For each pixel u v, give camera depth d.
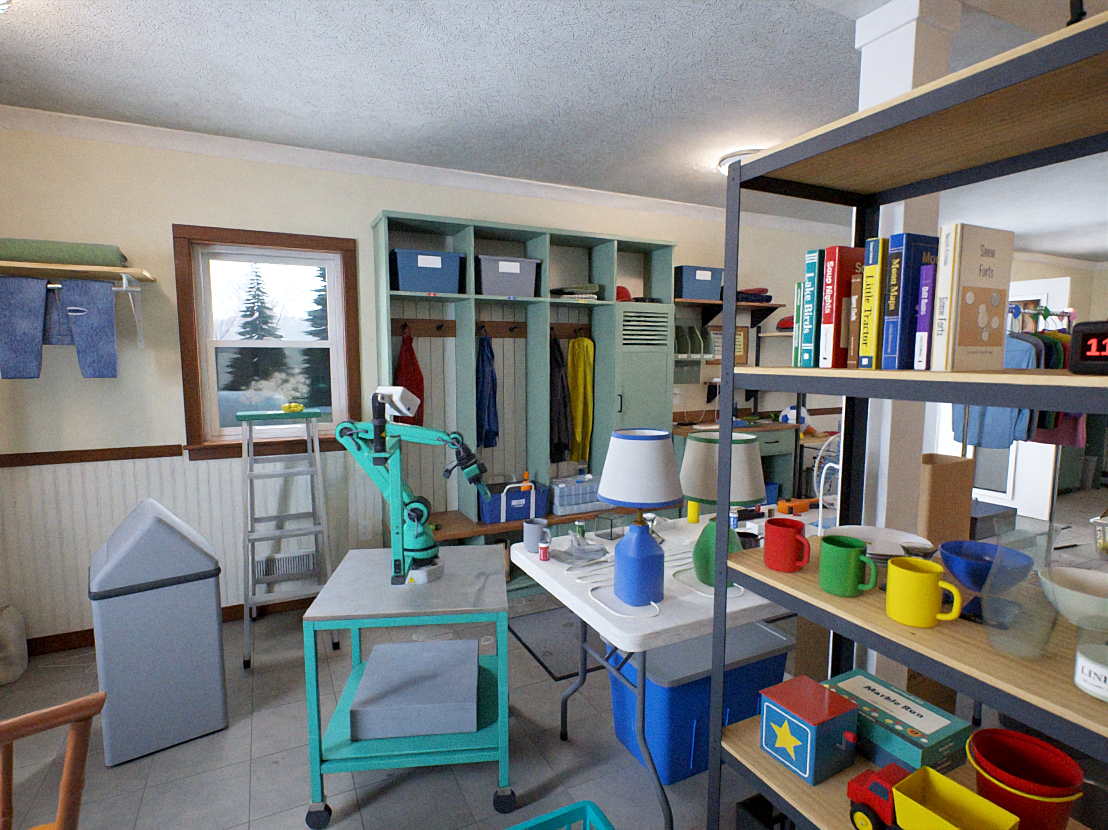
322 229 3.121
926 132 1.028
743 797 1.872
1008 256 1.002
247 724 2.239
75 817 0.873
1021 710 0.798
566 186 3.658
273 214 3.013
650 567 1.545
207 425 3.061
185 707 2.110
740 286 4.433
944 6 1.388
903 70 1.398
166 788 1.908
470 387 3.260
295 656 2.743
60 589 2.772
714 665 1.350
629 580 1.543
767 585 1.197
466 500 3.423
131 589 1.976
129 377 2.811
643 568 1.537
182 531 2.102
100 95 2.387
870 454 1.521
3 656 2.503
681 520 2.354
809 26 1.880
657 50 2.029
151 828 1.747
